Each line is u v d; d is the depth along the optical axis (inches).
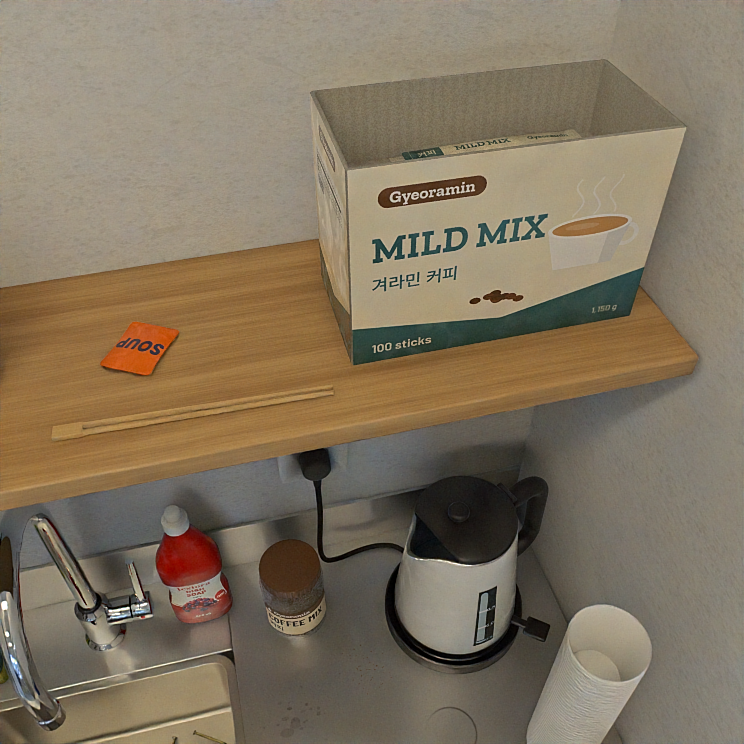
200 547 34.58
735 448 22.66
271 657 37.19
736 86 19.76
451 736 34.39
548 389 22.17
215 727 40.31
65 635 38.02
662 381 26.04
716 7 19.91
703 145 21.57
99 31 20.99
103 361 22.81
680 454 25.73
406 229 19.75
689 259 23.25
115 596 39.61
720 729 26.12
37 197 23.94
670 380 25.53
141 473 20.28
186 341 23.64
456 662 36.20
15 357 23.17
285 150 25.01
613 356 23.01
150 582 40.05
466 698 35.65
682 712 28.60
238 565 40.95
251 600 39.44
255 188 25.72
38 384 22.32
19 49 20.77
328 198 21.39
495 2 23.26
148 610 36.54
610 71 22.62
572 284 22.71
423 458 38.92
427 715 35.09
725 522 23.82
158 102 22.83
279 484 37.43
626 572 31.31
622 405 29.16
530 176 19.55
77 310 24.79
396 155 23.38
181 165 24.45
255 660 37.08
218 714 40.81
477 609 33.55
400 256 20.33
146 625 38.43
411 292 21.32
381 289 20.97
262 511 38.63
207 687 38.79
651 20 22.83
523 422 38.93
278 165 25.33
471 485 33.99
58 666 36.84
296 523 39.58
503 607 34.77
